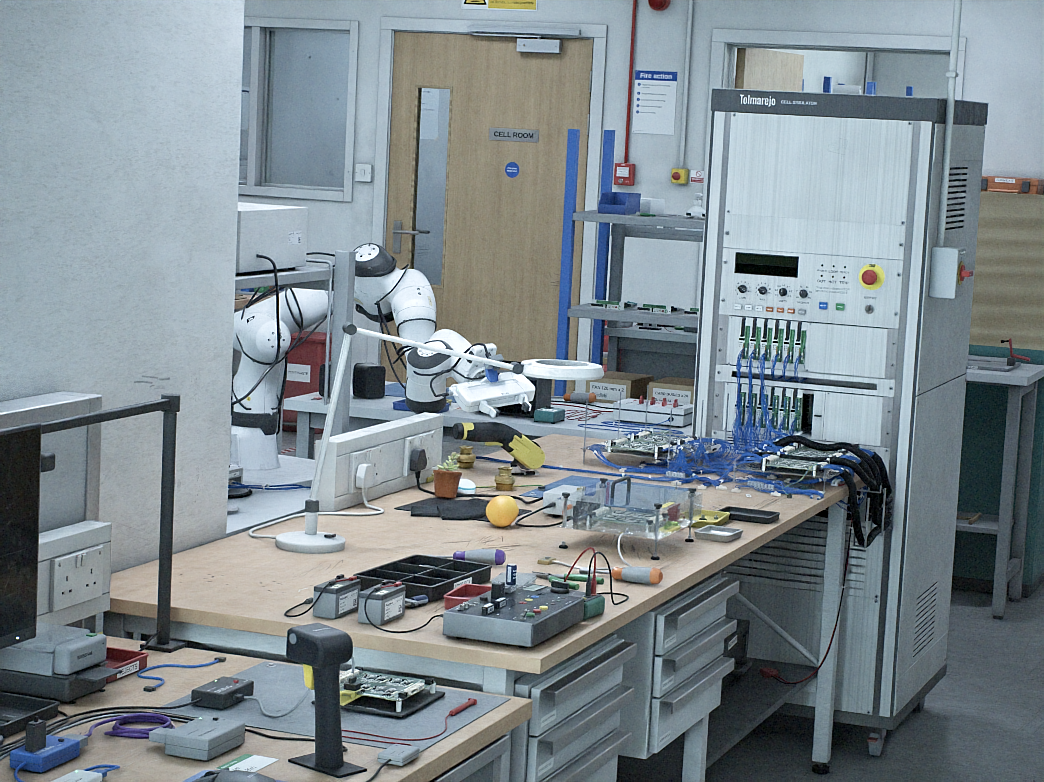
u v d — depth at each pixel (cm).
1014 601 825.4
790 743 623.7
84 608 384.3
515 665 369.7
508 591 394.3
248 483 519.1
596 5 1105.5
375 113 1153.7
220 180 441.2
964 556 839.8
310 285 507.3
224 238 444.7
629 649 411.5
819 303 601.5
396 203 1154.4
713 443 593.2
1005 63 1036.9
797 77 1185.1
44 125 384.2
